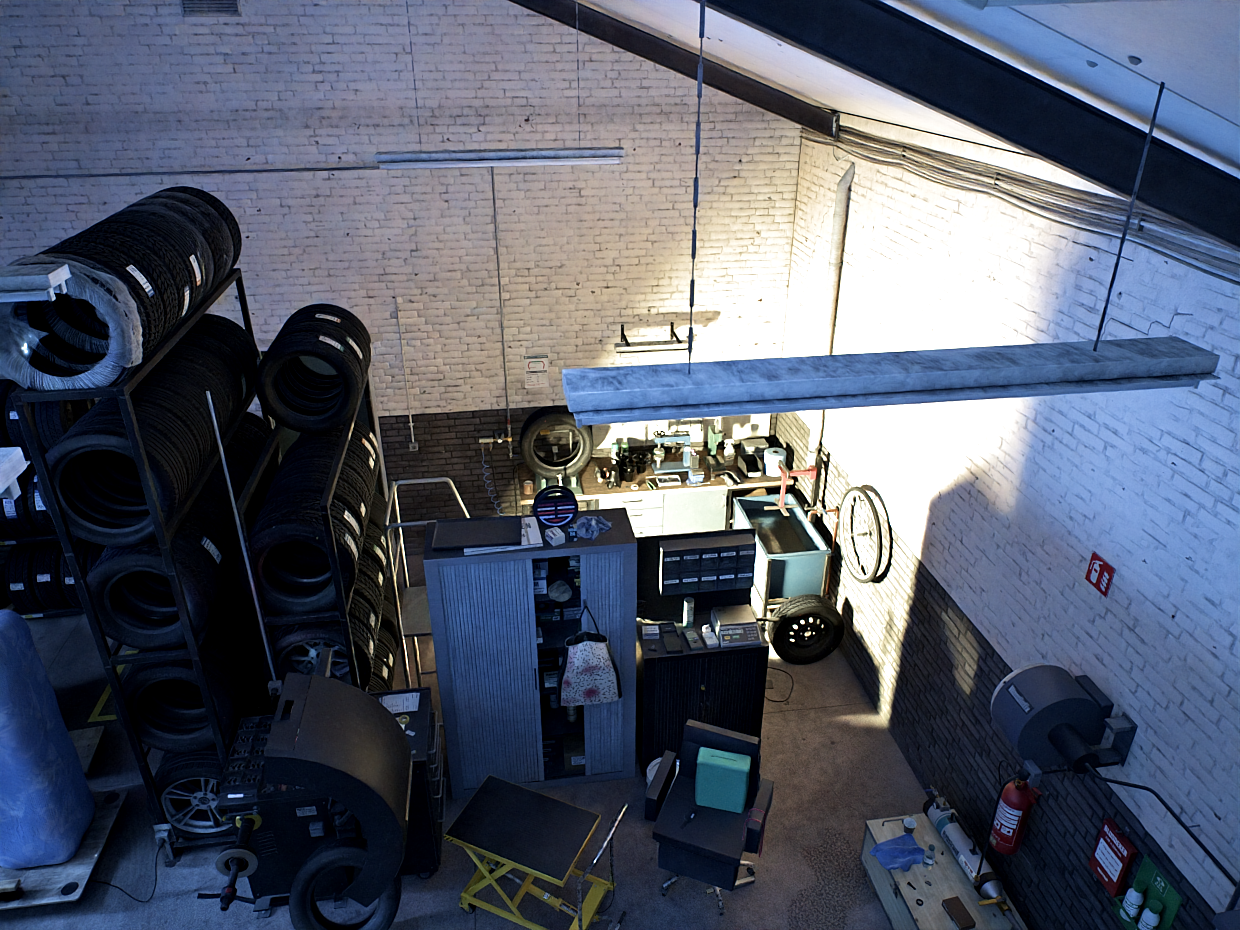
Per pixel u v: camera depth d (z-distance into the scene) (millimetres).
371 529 6144
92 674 6675
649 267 7292
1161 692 3494
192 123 6298
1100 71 1921
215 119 6311
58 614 7239
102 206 6452
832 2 1997
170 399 4579
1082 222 3768
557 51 6454
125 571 4456
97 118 6191
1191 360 2039
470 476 7911
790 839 5312
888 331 5707
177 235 4685
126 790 5476
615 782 5718
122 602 4665
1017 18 1773
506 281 7163
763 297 7564
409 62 6338
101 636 4441
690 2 3604
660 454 7765
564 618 5442
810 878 5067
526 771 5599
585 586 5016
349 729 3927
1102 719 3781
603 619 5146
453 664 5133
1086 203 3694
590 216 7030
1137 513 3559
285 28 6120
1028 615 4367
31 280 2737
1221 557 3152
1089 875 4023
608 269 7249
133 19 5961
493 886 5024
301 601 4902
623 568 5005
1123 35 1595
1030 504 4284
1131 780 3702
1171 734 3455
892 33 2047
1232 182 2333
